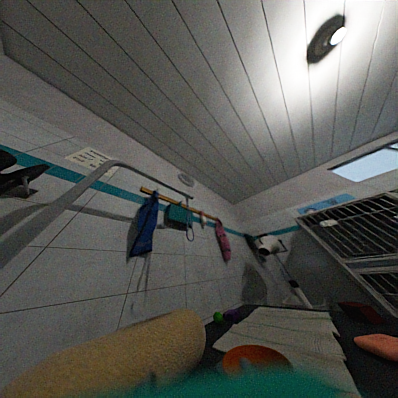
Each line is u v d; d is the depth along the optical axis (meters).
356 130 1.391
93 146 0.776
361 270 0.795
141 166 1.041
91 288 0.376
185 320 0.274
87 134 0.821
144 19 0.690
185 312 0.301
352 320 0.391
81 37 0.723
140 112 1.070
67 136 0.682
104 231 0.504
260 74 0.924
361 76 0.983
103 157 0.774
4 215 0.347
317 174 1.804
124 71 0.854
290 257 1.539
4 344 0.243
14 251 0.175
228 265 0.995
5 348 0.242
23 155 0.474
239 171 1.809
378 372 0.206
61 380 0.131
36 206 0.407
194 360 0.229
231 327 0.401
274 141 1.426
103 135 0.941
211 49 0.802
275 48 0.820
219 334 0.383
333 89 1.042
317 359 0.236
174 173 1.460
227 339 0.342
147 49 0.780
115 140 1.015
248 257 1.391
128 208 0.661
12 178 0.345
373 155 1.530
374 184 1.339
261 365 0.215
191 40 0.764
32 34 0.701
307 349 0.255
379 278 1.030
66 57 0.781
